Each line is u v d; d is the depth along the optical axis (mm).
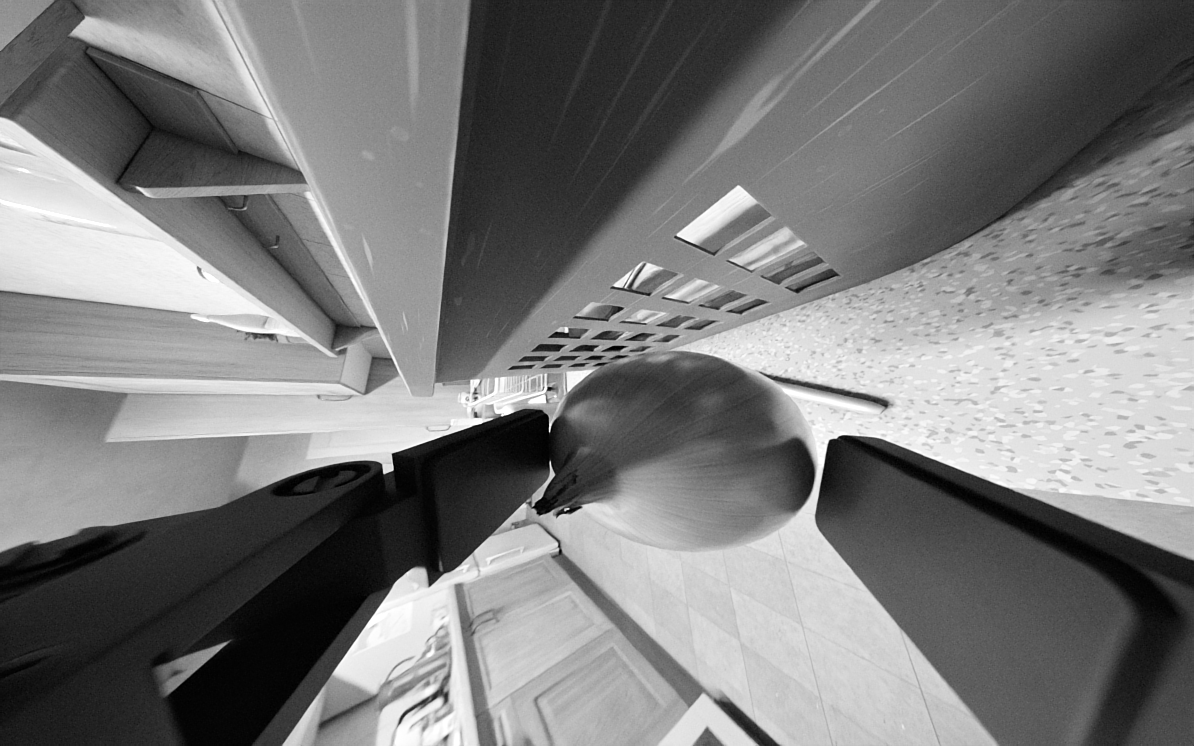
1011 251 115
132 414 992
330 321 905
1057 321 105
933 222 95
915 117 50
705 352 242
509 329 132
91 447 1102
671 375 55
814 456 53
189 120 318
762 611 928
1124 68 52
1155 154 93
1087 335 100
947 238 115
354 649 1435
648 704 986
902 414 137
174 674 1629
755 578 957
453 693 1151
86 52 258
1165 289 90
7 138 278
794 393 171
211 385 916
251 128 340
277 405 1210
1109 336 97
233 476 1947
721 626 1043
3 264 578
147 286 686
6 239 507
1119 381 95
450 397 1636
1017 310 113
